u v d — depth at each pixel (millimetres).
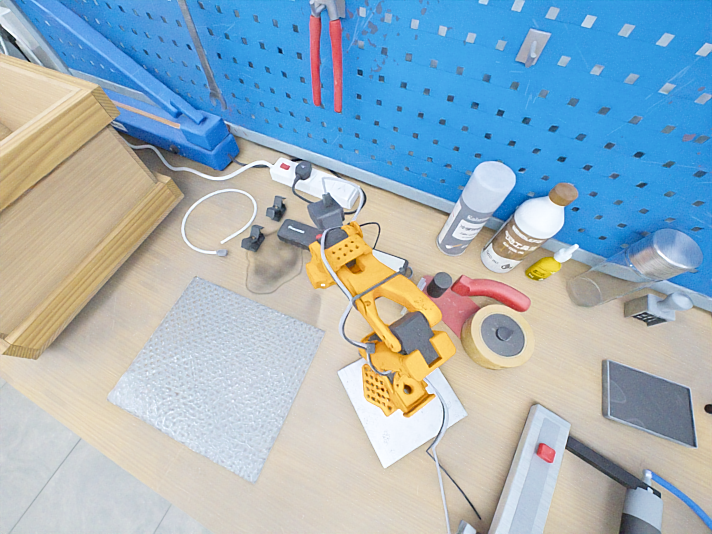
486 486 411
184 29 508
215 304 535
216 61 538
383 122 488
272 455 428
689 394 454
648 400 451
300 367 485
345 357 493
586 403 460
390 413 423
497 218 551
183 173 682
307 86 495
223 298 540
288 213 629
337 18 350
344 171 630
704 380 475
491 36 327
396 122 477
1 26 743
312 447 433
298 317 524
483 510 399
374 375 447
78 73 778
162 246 591
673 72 283
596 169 395
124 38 593
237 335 509
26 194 377
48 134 361
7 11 725
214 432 441
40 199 393
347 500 404
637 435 439
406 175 565
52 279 447
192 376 478
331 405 459
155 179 546
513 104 376
